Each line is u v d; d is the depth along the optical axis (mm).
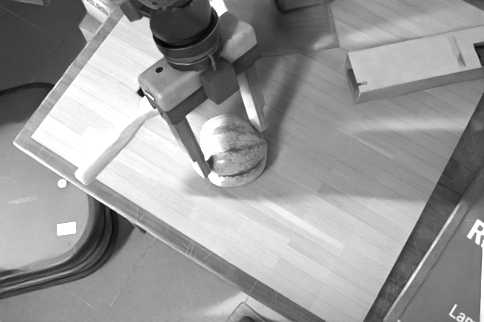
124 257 1511
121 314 1464
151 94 573
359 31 846
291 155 789
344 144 791
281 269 741
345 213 761
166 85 564
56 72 1693
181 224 765
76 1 1770
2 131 1342
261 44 838
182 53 542
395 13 854
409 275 733
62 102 828
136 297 1477
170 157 795
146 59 845
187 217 767
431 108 803
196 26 521
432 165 777
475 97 806
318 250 747
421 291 704
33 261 1241
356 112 806
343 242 749
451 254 717
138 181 786
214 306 1462
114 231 1426
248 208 768
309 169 782
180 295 1474
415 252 742
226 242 755
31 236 1259
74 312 1470
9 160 1318
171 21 507
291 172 782
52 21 1750
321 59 834
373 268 736
